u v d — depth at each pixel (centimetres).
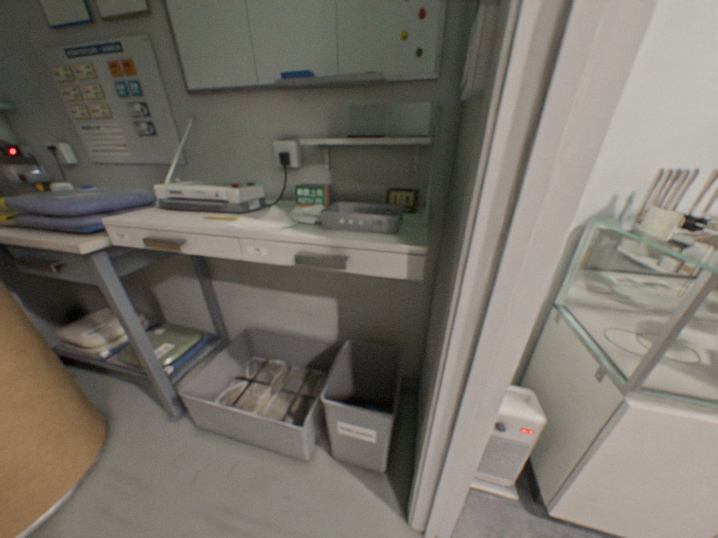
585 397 68.1
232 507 85.9
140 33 86.8
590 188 73.3
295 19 72.9
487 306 40.1
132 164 112.0
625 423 56.8
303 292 118.9
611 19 24.2
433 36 66.8
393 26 68.0
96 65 95.1
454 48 67.6
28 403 77.8
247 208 77.9
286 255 60.7
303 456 96.2
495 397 48.4
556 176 30.7
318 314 122.6
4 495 73.9
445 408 53.2
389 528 81.2
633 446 59.0
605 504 69.8
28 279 124.5
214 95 89.5
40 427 80.6
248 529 80.9
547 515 84.1
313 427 98.2
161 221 69.1
